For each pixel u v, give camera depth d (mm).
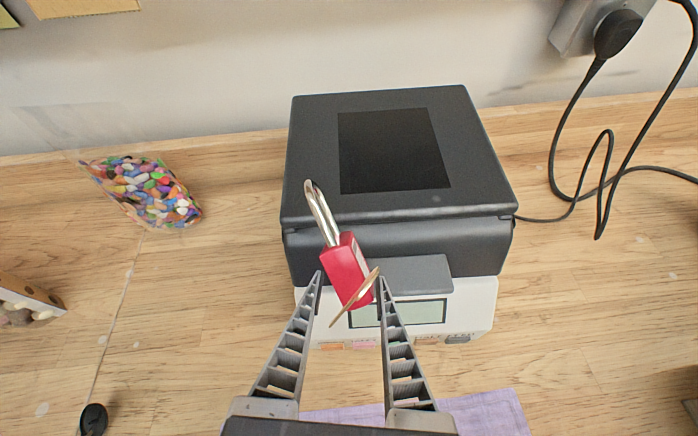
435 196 237
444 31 359
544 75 421
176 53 350
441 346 334
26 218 463
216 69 370
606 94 459
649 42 396
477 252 250
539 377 313
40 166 417
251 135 420
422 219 236
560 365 318
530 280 372
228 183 482
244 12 323
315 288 180
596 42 333
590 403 298
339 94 319
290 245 243
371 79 401
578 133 466
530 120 434
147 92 385
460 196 236
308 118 299
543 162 480
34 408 318
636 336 331
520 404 300
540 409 297
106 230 444
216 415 307
